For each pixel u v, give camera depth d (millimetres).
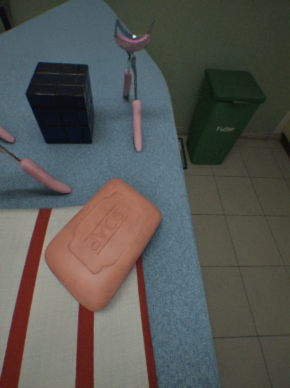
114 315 139
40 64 202
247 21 1011
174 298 150
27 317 135
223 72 1118
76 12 438
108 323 137
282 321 942
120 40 183
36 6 941
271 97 1354
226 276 1030
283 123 1534
